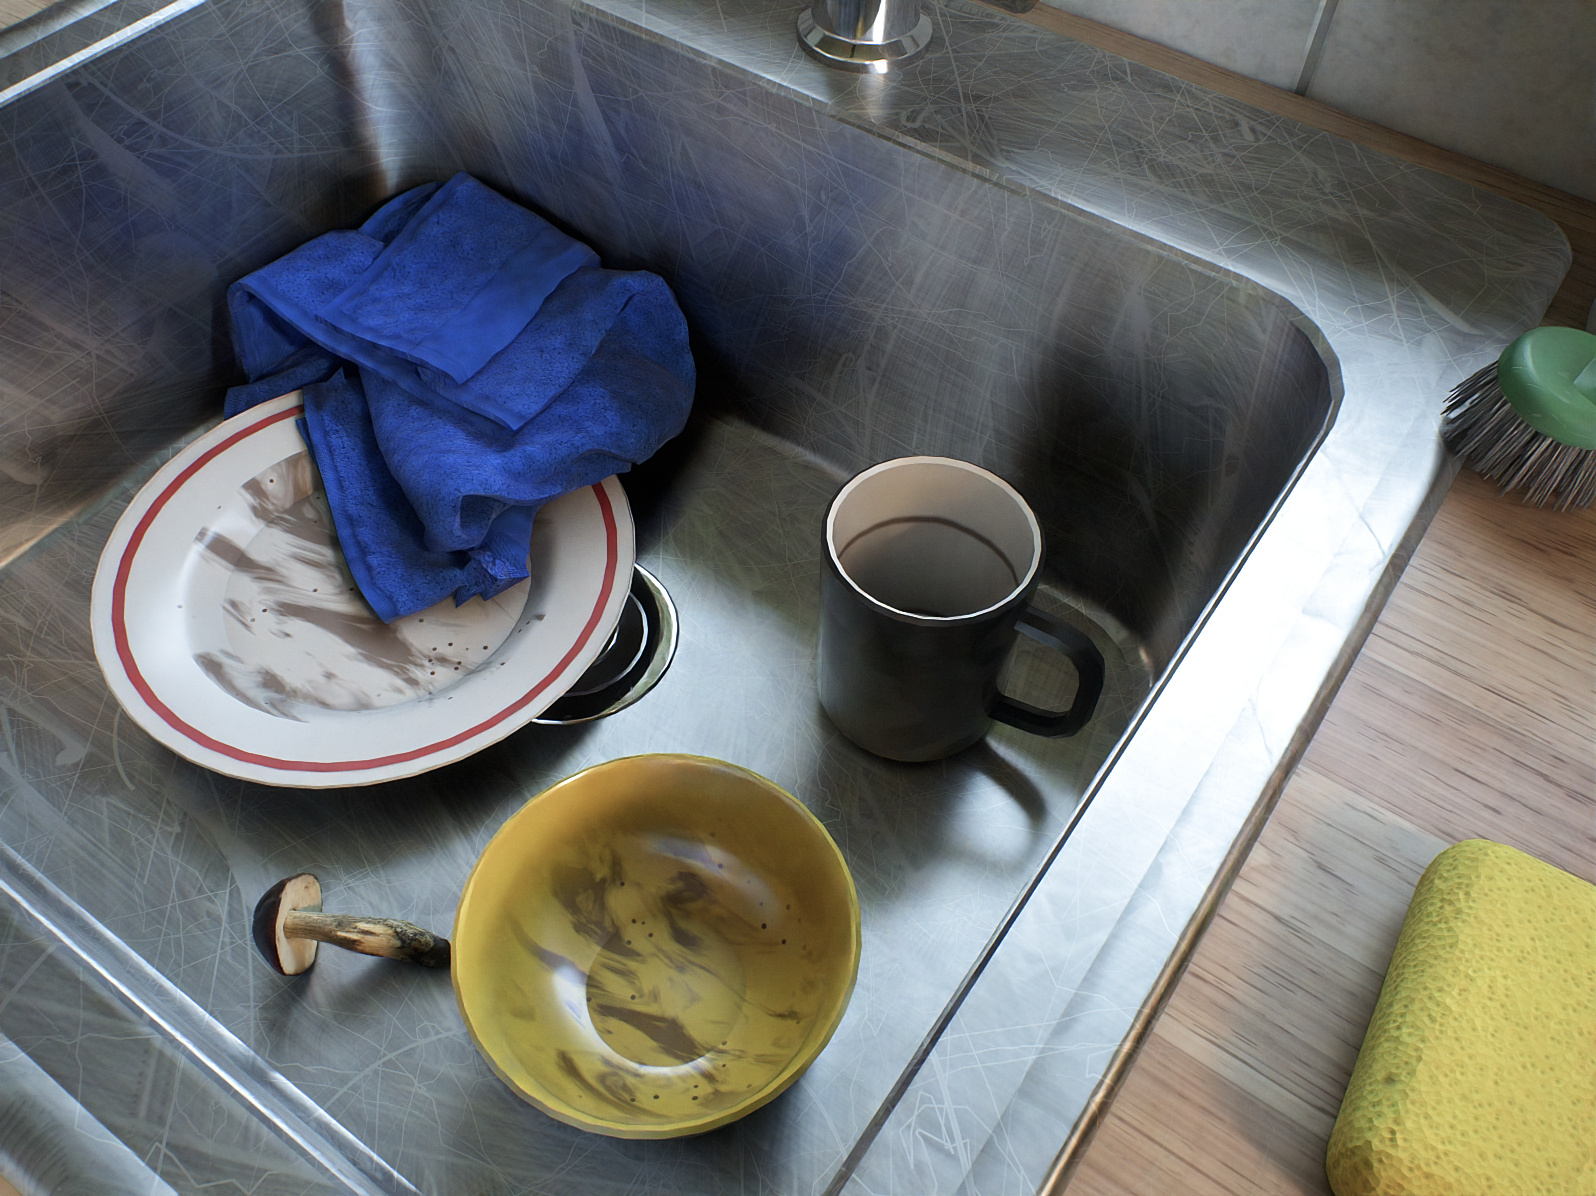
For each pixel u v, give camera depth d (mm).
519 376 580
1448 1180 251
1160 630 553
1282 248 461
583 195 614
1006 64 526
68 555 588
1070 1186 276
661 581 586
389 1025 465
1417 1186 252
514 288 599
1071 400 523
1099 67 525
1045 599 585
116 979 299
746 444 638
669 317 618
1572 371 377
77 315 560
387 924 469
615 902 483
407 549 576
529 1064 431
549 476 569
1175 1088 289
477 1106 450
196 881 496
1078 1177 278
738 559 595
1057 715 510
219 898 492
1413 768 339
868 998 475
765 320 595
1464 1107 258
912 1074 288
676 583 586
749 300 593
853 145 509
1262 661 355
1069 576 582
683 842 488
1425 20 485
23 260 531
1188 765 335
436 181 651
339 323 596
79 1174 270
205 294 607
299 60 596
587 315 591
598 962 475
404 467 554
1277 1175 279
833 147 515
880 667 484
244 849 505
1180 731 341
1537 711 350
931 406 568
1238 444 483
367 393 597
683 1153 442
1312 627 361
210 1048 379
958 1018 295
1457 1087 260
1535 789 336
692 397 624
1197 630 363
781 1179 438
